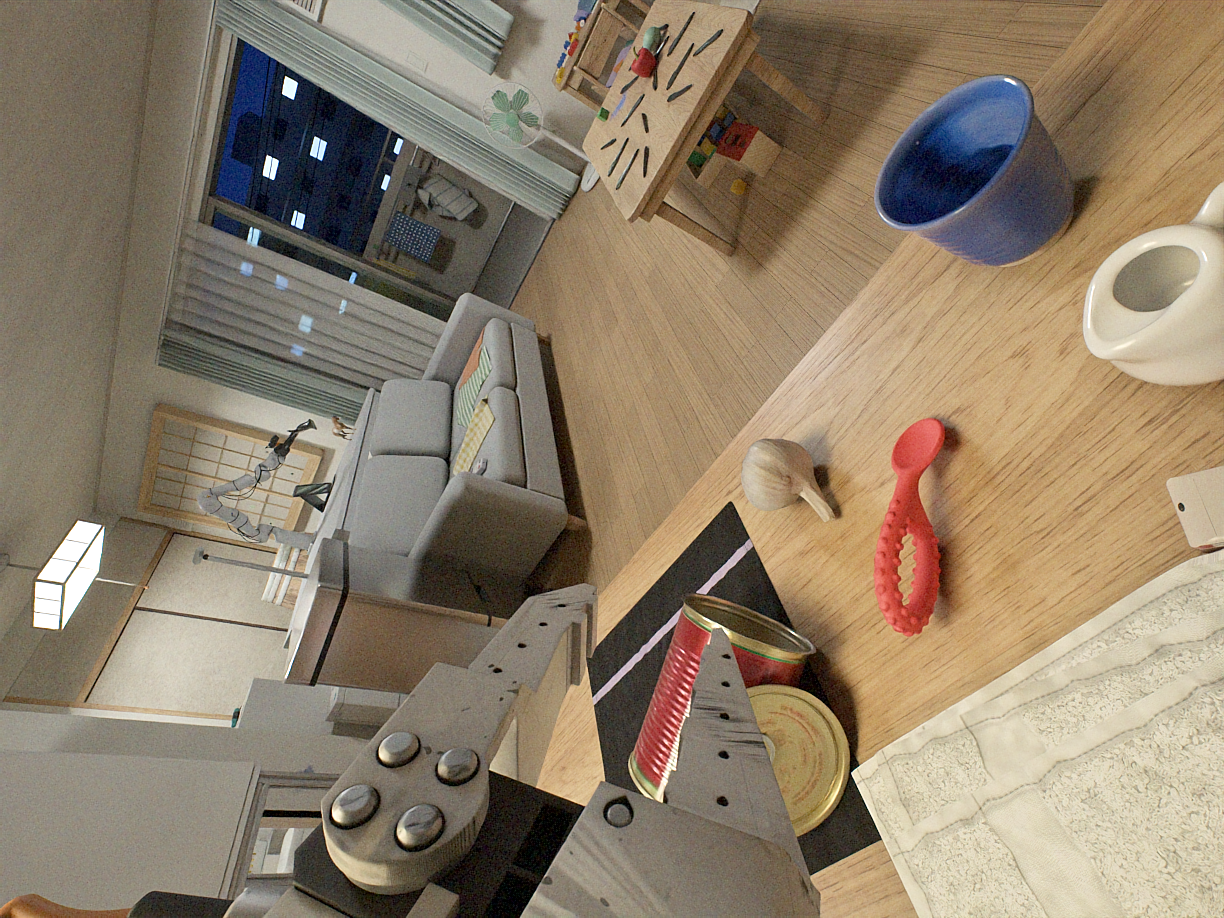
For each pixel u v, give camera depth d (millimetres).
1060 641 263
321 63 3187
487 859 79
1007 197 290
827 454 423
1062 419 298
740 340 1754
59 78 2494
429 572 1996
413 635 1703
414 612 1692
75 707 3957
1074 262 316
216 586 5064
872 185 1471
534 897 71
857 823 323
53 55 2403
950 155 343
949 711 294
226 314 4081
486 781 82
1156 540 252
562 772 595
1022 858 245
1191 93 293
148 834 1541
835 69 1761
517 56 3442
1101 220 311
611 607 611
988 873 253
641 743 373
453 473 2673
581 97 3286
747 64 1588
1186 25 304
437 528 2038
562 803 88
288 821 2713
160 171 3502
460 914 73
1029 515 297
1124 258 244
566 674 140
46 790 1503
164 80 3234
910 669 325
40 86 2391
